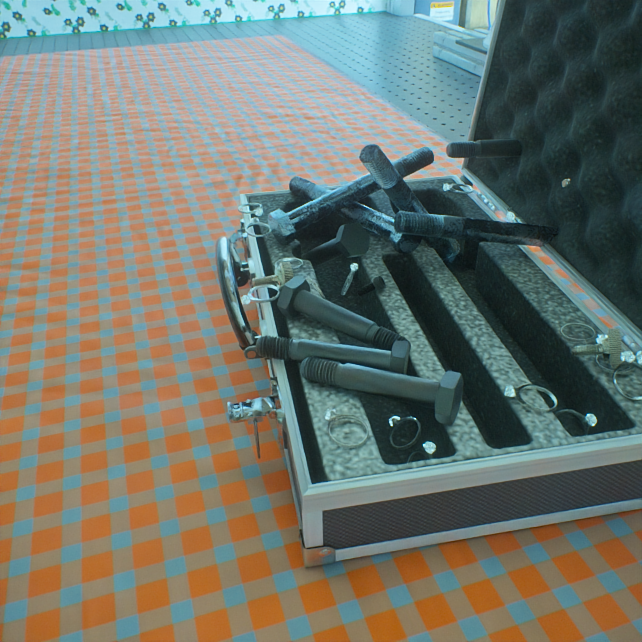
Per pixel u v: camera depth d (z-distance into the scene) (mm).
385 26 1446
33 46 1327
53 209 623
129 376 403
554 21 426
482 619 264
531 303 375
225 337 437
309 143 774
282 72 1087
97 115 892
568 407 346
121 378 402
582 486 292
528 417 293
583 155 391
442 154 733
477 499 283
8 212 619
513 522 295
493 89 501
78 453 348
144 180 683
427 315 411
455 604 270
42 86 1037
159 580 282
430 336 410
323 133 805
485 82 504
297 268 409
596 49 373
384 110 885
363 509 273
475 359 338
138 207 624
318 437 286
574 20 396
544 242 420
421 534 290
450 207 509
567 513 299
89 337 440
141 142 789
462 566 285
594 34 385
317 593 276
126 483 330
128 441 355
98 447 352
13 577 285
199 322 453
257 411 309
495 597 273
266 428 362
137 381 399
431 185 528
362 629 262
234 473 334
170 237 567
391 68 1099
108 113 899
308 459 323
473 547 294
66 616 269
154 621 266
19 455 348
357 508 272
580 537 297
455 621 264
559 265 404
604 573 281
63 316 463
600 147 379
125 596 276
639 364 294
